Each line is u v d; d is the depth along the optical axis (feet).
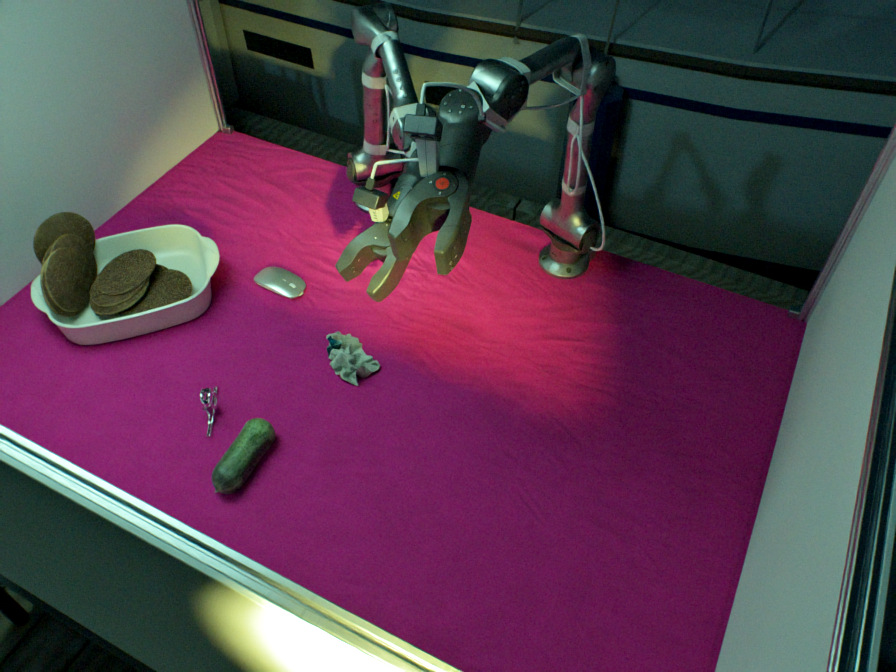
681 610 3.675
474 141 3.531
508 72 3.611
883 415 2.144
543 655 3.535
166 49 5.563
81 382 4.608
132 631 3.002
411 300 5.069
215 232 5.529
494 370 4.671
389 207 4.260
